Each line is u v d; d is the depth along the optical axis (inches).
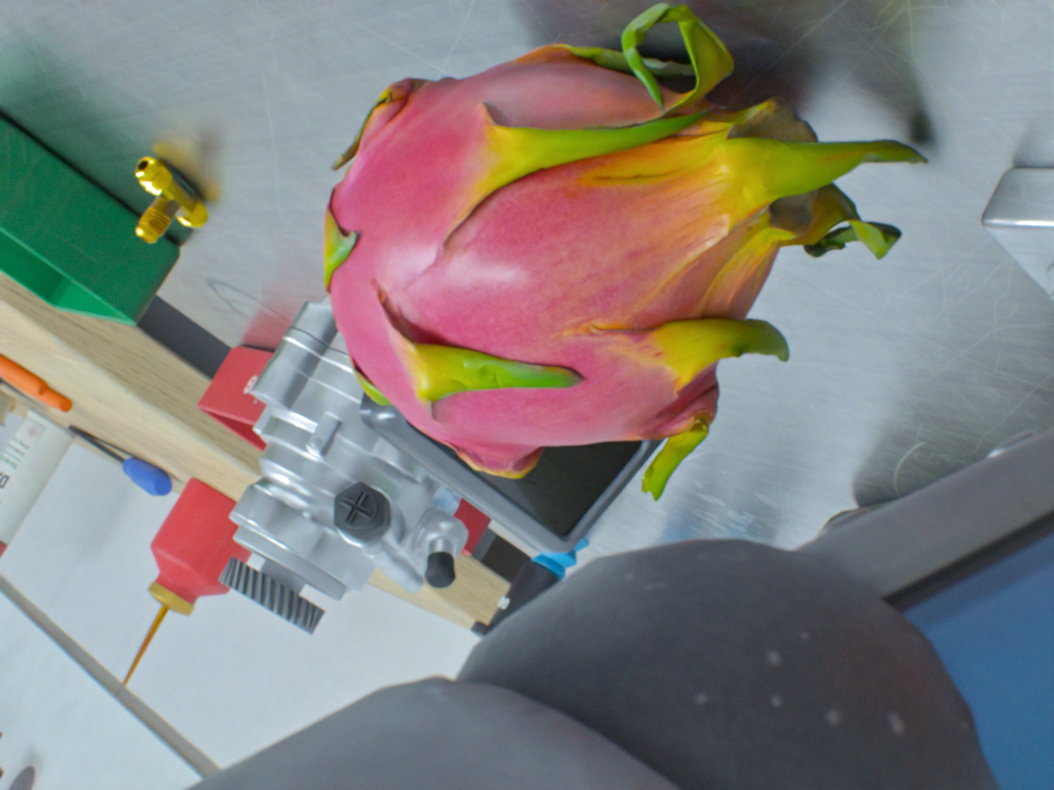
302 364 25.29
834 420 17.65
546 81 11.42
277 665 59.47
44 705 71.70
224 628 64.36
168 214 24.14
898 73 10.33
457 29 13.61
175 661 66.04
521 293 10.98
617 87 11.24
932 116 10.58
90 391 48.56
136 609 71.95
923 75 10.17
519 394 11.44
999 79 9.69
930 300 13.33
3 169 27.21
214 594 57.02
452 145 11.29
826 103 11.26
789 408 18.15
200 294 32.54
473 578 46.99
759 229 10.83
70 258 27.93
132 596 73.10
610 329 10.96
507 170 10.88
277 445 25.51
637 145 10.86
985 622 2.00
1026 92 9.65
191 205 24.42
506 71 11.96
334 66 16.09
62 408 56.89
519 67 12.03
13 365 56.16
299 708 56.58
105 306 30.62
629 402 11.42
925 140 10.94
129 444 61.45
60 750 67.69
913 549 2.06
